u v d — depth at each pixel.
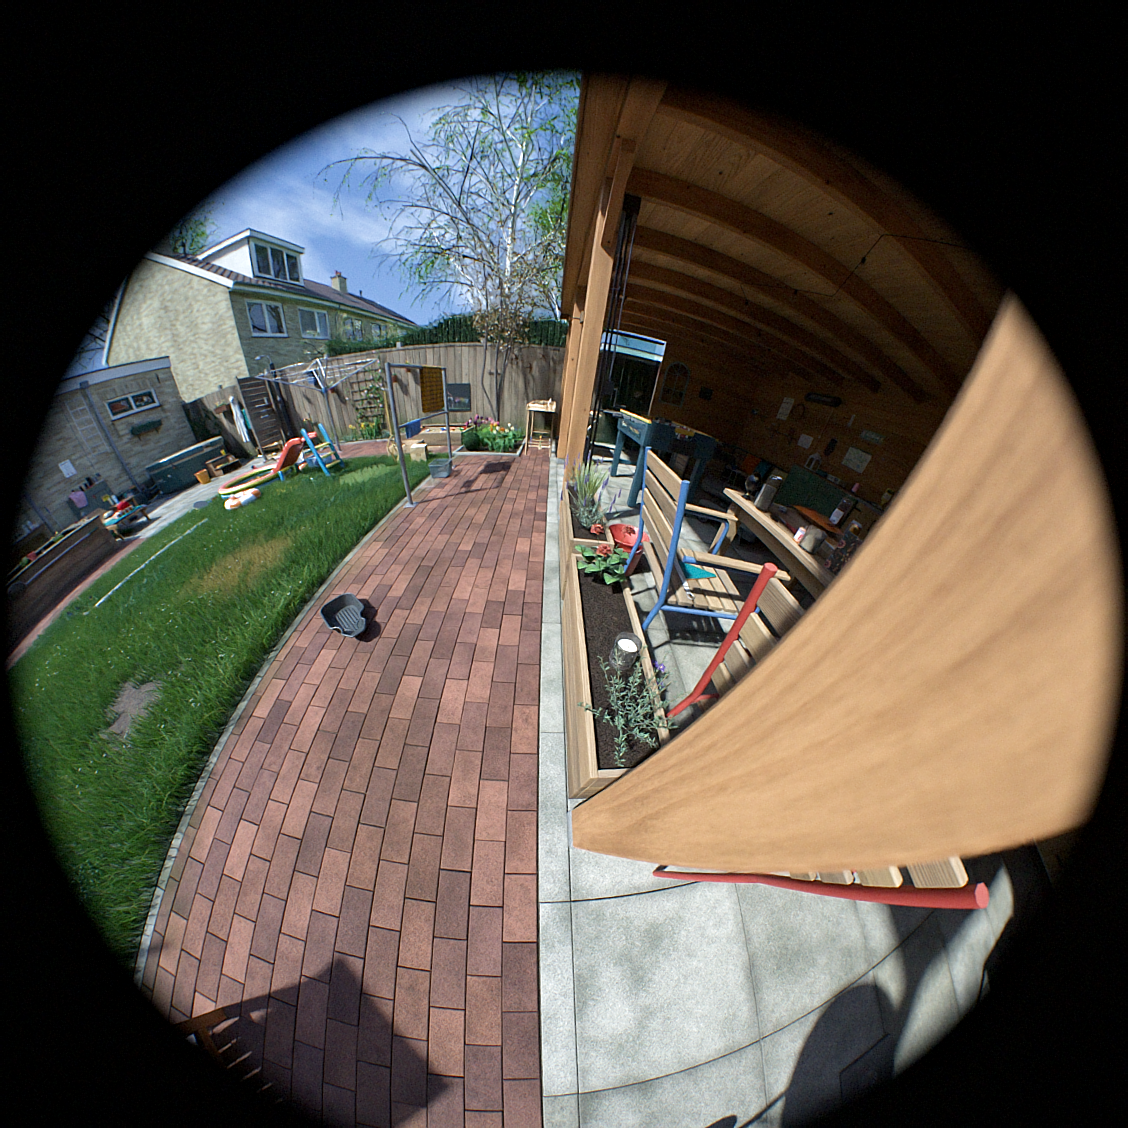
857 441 2.411
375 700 1.006
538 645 1.324
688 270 1.406
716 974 0.468
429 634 1.286
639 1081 0.253
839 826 0.075
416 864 0.645
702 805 0.175
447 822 0.755
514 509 2.353
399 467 2.913
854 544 0.634
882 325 0.827
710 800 0.167
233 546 1.564
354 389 3.871
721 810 0.153
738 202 0.534
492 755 0.940
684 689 1.239
